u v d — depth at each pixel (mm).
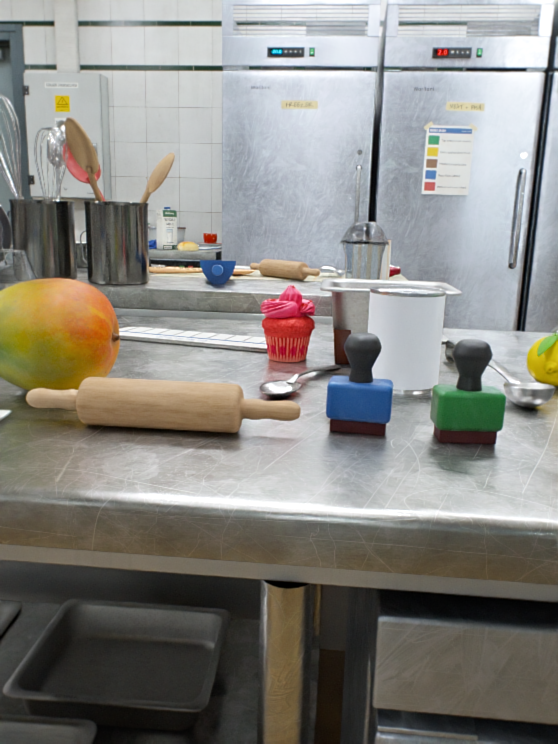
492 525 395
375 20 2794
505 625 431
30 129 3768
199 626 1218
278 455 496
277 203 3007
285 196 2996
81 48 3772
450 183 2912
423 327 656
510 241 2945
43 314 587
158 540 417
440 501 420
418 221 2964
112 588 1371
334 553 408
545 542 392
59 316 589
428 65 2814
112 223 1236
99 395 535
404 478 457
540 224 2917
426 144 2886
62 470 455
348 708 846
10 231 1543
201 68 3733
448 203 2934
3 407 602
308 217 3008
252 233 3049
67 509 419
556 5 2775
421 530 398
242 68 3436
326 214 2997
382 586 451
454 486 445
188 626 1219
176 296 1216
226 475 454
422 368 667
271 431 553
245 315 1211
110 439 522
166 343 941
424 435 554
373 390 538
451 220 2949
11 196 4116
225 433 545
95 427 551
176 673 1139
